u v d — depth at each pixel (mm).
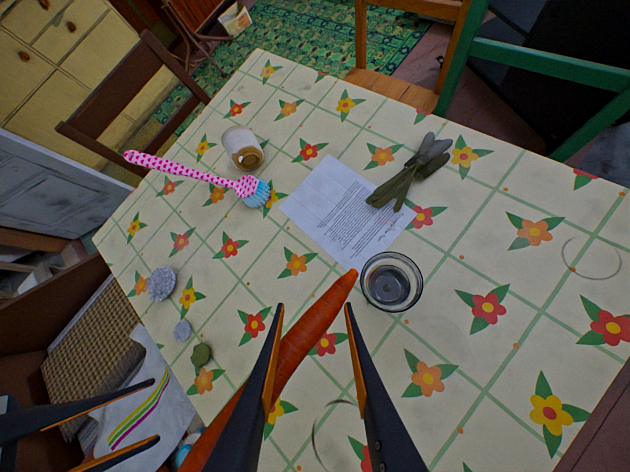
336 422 347
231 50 1968
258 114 584
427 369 334
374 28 1580
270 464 355
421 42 1441
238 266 472
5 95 1404
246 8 2099
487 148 402
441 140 415
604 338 293
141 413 726
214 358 429
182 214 557
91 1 1444
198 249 513
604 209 331
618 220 323
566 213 342
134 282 537
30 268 1599
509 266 343
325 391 363
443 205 394
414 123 455
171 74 1957
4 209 1366
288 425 363
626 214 323
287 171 507
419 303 362
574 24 693
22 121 1508
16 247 1692
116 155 730
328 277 414
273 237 469
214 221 523
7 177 1207
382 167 447
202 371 428
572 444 779
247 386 104
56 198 1424
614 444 754
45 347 995
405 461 78
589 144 1023
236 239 492
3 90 1388
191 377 431
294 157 513
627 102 459
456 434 305
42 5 1326
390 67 1445
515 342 316
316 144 506
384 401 98
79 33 1479
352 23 1654
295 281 429
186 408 706
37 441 764
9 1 1239
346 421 343
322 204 459
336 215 444
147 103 1947
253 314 433
